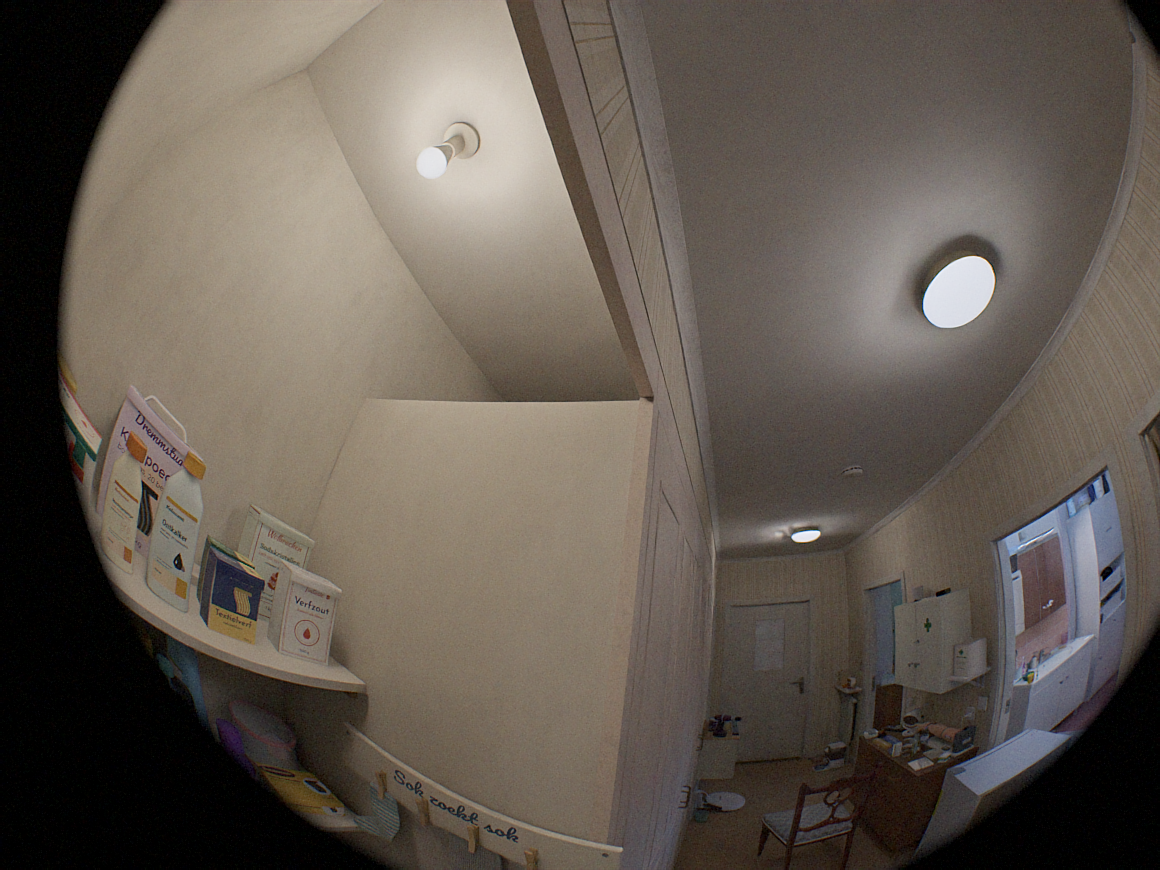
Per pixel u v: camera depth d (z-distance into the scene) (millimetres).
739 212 695
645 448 498
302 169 492
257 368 418
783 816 569
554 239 781
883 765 661
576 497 474
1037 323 761
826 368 1026
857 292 805
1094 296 549
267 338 446
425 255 831
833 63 444
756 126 559
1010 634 667
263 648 151
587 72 308
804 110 521
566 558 415
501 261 836
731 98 527
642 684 339
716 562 3302
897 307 820
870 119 504
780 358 1010
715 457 1523
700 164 628
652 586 438
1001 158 463
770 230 716
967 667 722
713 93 524
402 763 163
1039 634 879
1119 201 328
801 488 1787
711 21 428
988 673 627
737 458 1519
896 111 477
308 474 504
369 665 292
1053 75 254
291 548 352
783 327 919
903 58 398
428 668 305
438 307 973
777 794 1113
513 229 766
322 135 524
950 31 320
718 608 3281
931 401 1122
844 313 860
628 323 443
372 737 191
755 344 976
